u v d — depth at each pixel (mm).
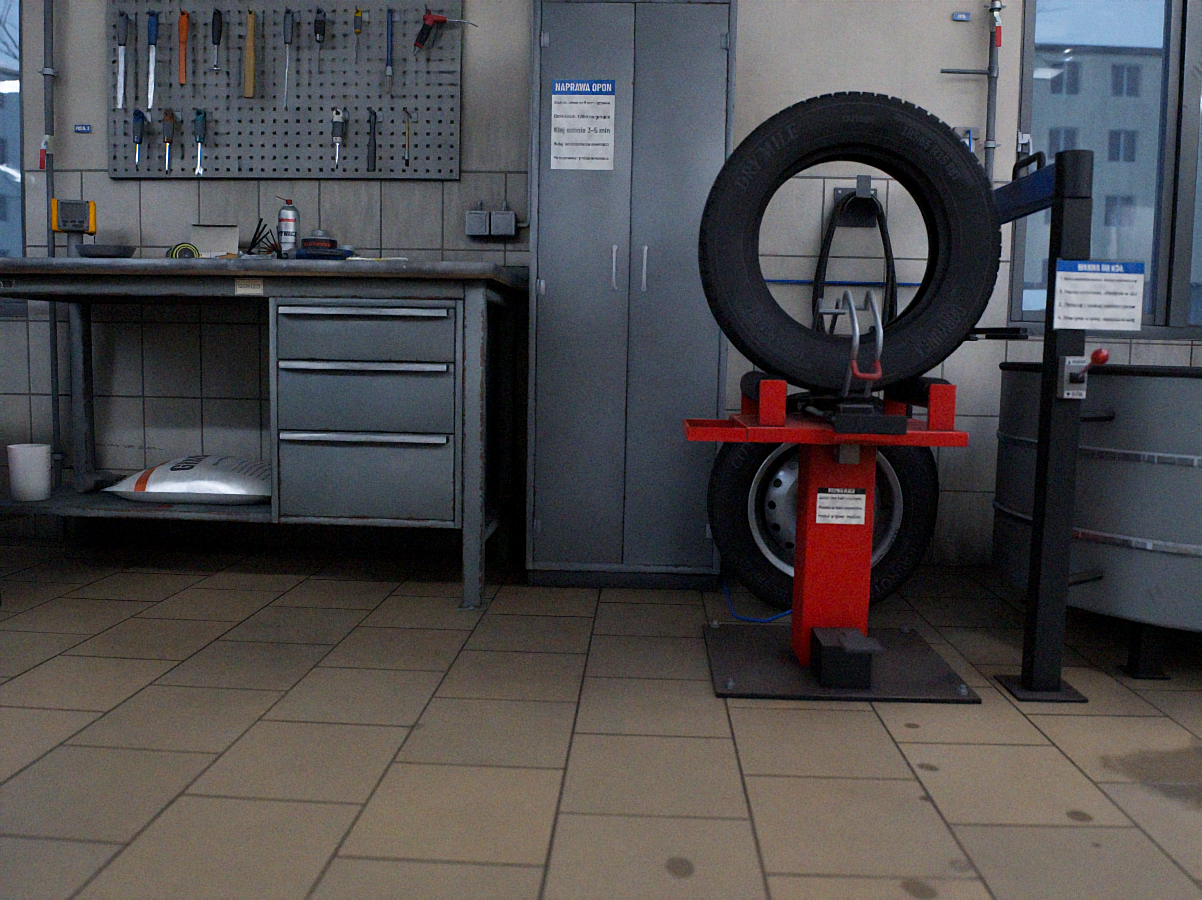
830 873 1225
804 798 1437
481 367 2382
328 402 2409
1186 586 1882
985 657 2134
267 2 2947
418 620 2339
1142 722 1753
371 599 2522
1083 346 1823
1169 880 1207
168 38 2967
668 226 2588
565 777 1495
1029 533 2183
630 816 1371
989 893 1182
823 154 1933
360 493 2429
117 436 3122
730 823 1356
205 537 3144
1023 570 2207
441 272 2322
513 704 1800
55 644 2067
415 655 2073
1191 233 3026
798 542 2081
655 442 2647
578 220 2594
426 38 2900
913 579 2880
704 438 1846
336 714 1726
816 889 1188
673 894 1172
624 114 2562
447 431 2406
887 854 1275
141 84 2985
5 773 1437
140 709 1717
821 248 2932
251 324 3072
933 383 1863
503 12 2949
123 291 2399
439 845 1277
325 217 3029
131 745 1560
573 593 2636
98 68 3007
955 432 1829
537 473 2667
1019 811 1400
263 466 2722
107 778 1437
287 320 2392
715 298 1944
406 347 2389
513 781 1476
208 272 2342
